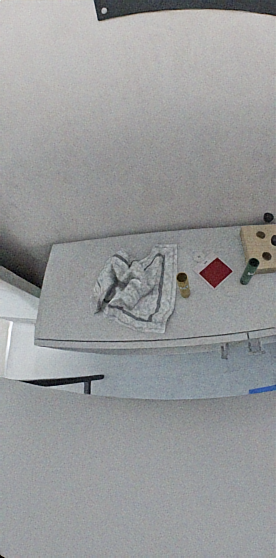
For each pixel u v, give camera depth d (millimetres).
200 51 210
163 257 562
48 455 119
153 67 226
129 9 142
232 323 480
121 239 598
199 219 588
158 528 58
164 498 88
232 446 173
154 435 213
